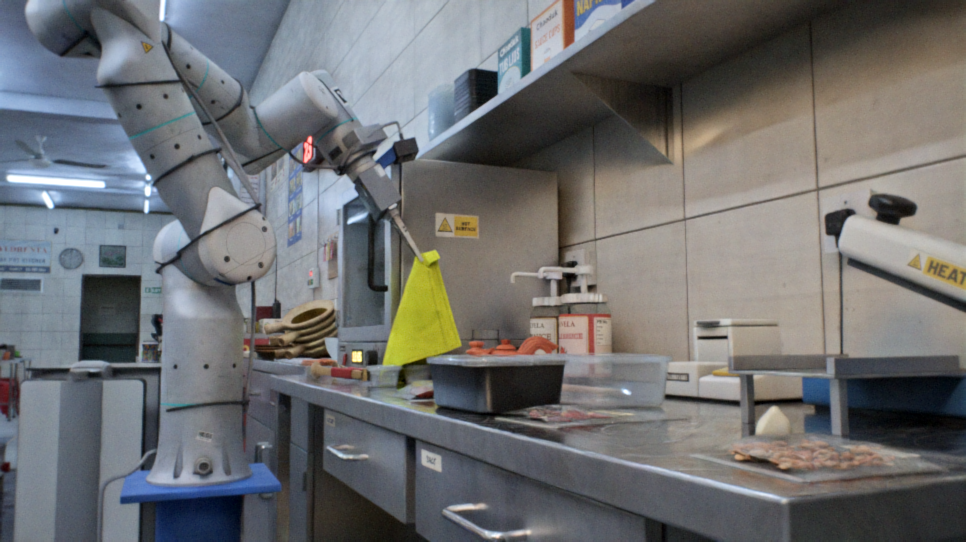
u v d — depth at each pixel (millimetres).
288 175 5289
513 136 1806
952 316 949
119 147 9414
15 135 8841
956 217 948
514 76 1678
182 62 1244
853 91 1091
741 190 1289
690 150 1413
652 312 1503
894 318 1022
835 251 1067
